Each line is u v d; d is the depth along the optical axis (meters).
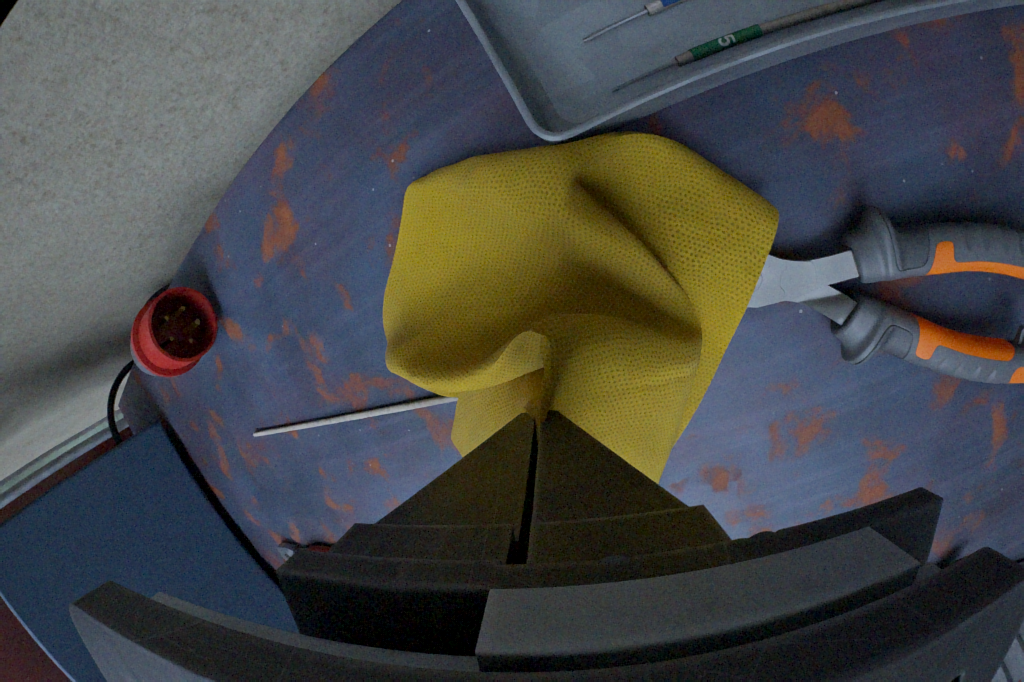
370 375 0.222
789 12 0.091
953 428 0.126
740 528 0.186
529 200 0.127
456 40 0.136
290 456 0.289
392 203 0.176
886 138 0.099
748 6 0.096
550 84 0.132
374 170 0.172
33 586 0.161
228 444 0.328
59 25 0.056
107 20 0.075
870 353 0.115
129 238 0.241
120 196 0.189
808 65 0.100
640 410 0.141
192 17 0.111
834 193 0.117
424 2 0.131
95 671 0.178
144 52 0.108
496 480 0.074
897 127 0.096
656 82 0.120
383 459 0.248
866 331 0.114
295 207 0.194
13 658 0.180
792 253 0.131
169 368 0.230
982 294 0.102
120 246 0.239
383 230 0.183
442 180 0.151
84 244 0.195
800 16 0.088
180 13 0.103
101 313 0.304
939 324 0.115
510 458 0.085
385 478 0.256
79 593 0.204
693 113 0.124
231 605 0.356
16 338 0.192
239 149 0.251
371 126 0.163
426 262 0.181
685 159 0.122
